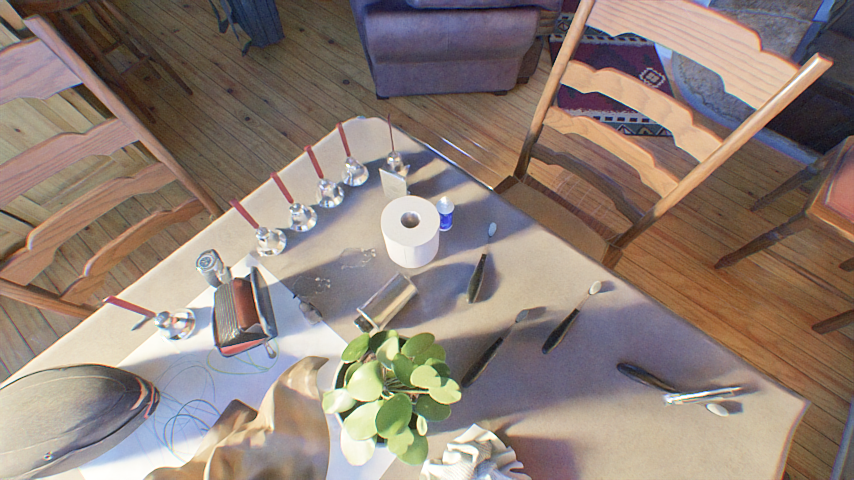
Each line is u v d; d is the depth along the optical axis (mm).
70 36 1610
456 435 597
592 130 940
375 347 513
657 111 818
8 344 1380
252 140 1857
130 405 528
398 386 489
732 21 667
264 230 703
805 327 1462
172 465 571
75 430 496
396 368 469
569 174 1792
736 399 627
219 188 1720
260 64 2118
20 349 1373
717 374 645
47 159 719
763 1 2411
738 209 1715
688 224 1673
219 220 763
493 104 2002
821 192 1184
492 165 1810
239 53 2159
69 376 527
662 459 587
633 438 600
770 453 587
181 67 2096
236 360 644
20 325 1413
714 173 1810
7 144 1262
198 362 642
